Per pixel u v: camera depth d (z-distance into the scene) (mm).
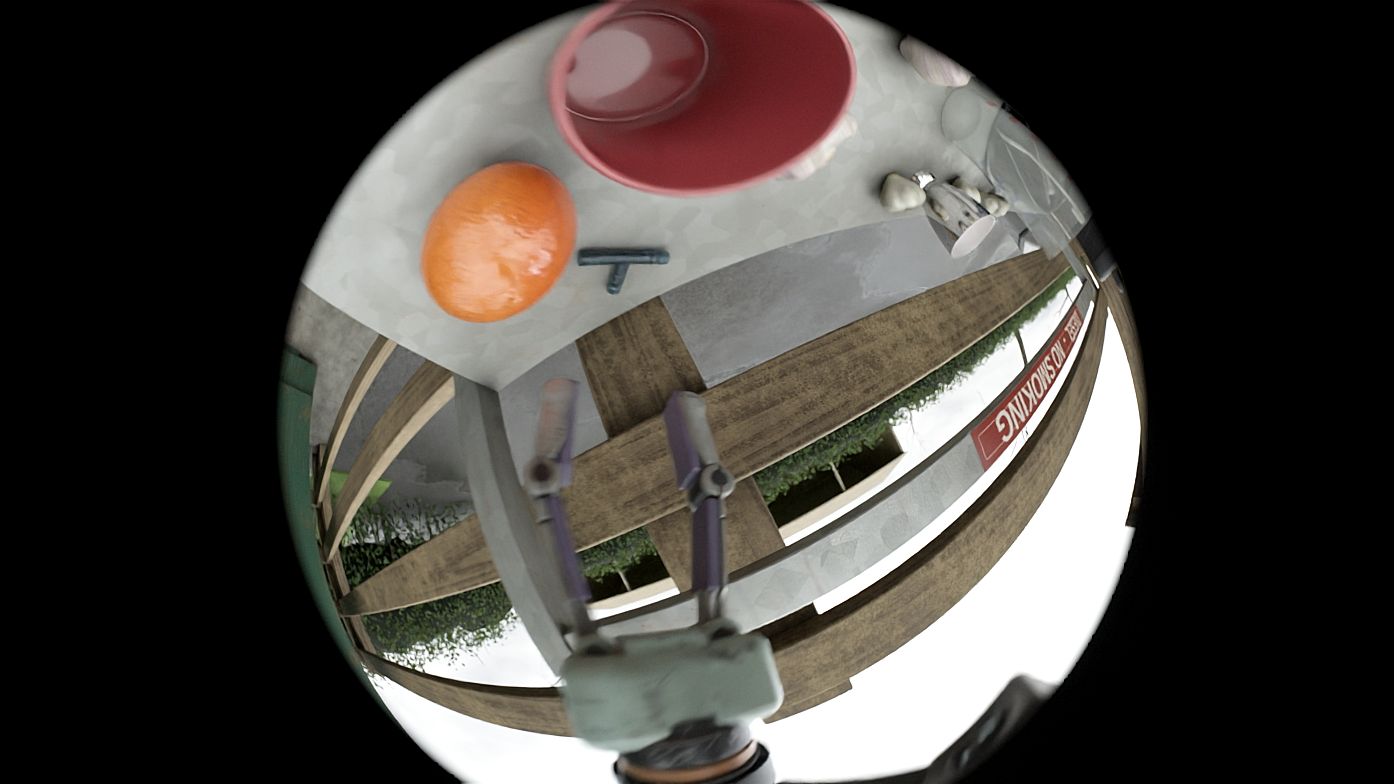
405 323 118
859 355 292
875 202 223
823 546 178
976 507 261
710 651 60
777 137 68
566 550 70
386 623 746
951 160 154
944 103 74
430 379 344
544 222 82
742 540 304
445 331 152
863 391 284
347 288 56
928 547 267
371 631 562
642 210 161
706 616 77
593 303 224
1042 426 261
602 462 292
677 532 311
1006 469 272
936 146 137
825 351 295
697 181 72
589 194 131
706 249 224
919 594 236
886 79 69
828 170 171
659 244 198
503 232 72
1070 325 182
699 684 52
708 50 56
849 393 285
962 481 175
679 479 112
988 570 227
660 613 178
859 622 239
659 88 76
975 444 178
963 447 180
